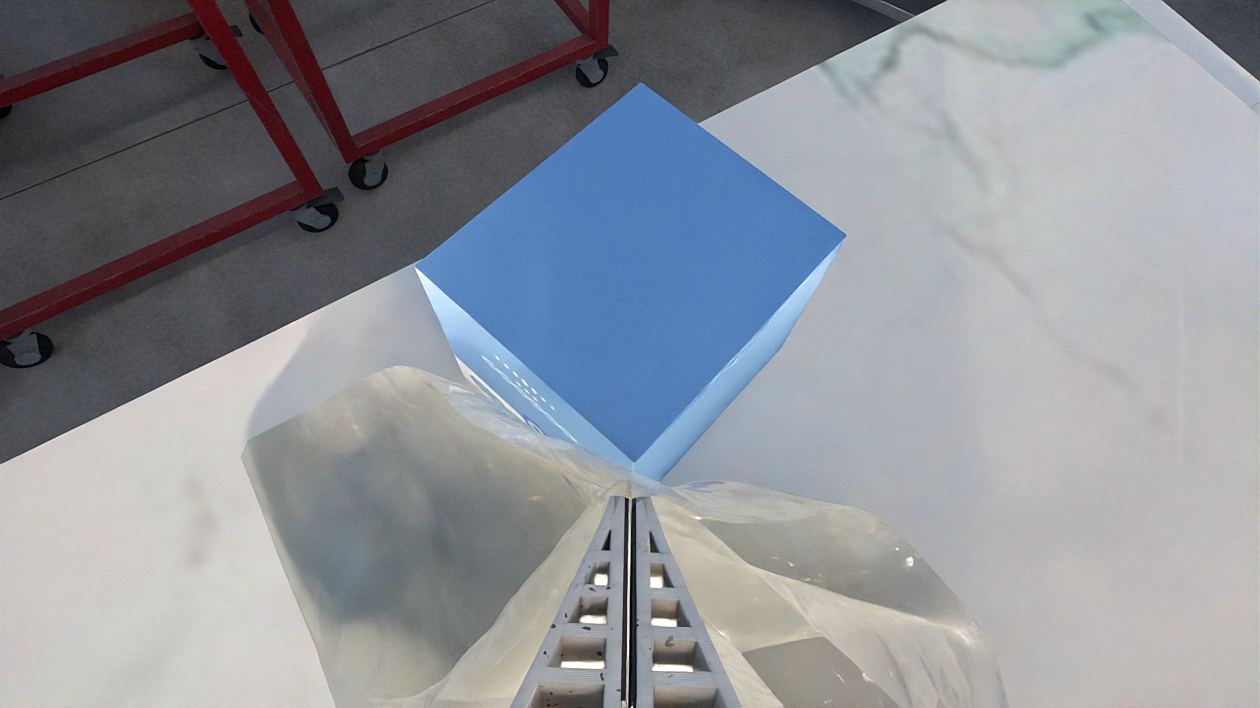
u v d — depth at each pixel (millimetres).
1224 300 424
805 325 398
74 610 318
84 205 1393
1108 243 434
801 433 373
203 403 358
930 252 423
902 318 404
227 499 341
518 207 284
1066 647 341
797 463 367
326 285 1362
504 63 1605
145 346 1291
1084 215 441
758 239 286
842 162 444
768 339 316
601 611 163
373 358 373
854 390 385
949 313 408
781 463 366
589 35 1482
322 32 1604
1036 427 384
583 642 151
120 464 343
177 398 358
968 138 459
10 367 1259
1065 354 402
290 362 369
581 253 278
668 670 156
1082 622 346
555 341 263
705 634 153
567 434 292
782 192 296
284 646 318
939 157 451
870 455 371
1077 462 378
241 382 363
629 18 1685
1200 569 360
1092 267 427
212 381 362
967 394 389
